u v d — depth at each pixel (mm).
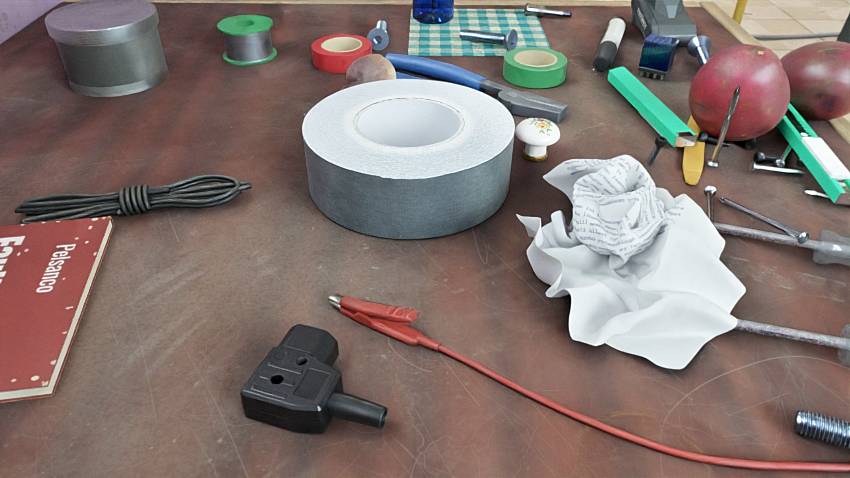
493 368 342
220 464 295
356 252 420
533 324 369
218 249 421
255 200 468
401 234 427
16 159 511
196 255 416
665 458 299
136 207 442
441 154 422
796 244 415
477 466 295
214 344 354
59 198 447
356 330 364
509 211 459
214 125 560
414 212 416
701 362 347
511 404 323
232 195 458
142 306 378
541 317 373
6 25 736
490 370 337
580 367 343
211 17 785
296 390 304
